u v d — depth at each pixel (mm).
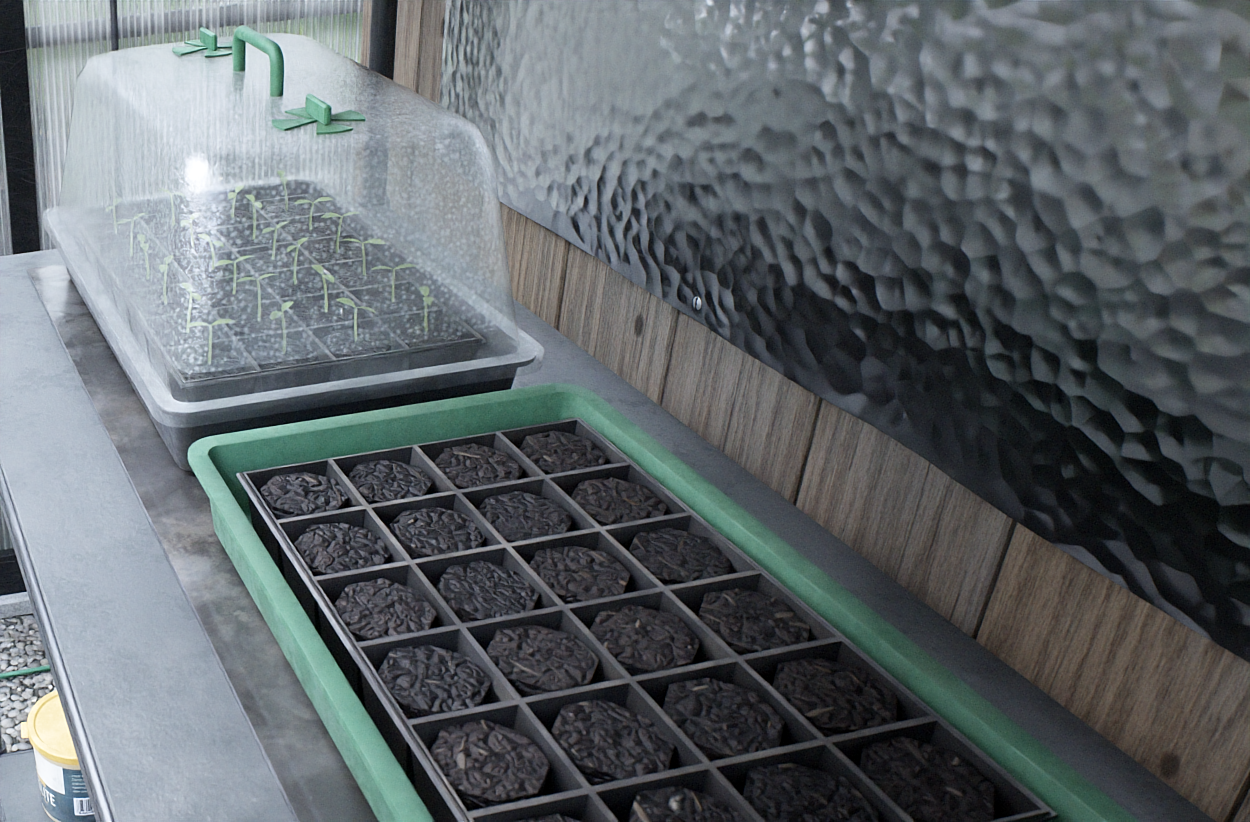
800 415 787
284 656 657
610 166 938
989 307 636
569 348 949
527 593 605
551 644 569
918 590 713
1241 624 534
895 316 697
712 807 479
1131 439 569
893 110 678
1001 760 494
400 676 560
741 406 841
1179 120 530
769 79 766
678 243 872
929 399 683
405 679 558
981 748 502
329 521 674
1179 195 535
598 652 562
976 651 623
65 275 1144
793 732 516
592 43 939
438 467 711
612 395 881
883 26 677
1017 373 625
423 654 571
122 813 574
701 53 823
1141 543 572
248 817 566
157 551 755
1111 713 605
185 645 676
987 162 626
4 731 1758
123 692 647
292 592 613
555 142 1006
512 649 569
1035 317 610
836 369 745
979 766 488
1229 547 534
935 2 642
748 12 778
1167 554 561
